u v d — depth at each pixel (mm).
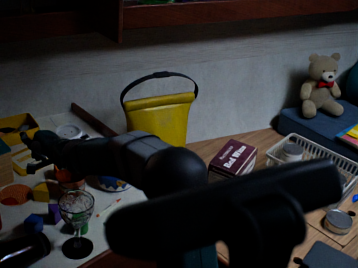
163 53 1796
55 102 1678
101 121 1772
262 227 373
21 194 1327
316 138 1926
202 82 1909
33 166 1024
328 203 436
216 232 385
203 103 1935
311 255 714
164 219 369
